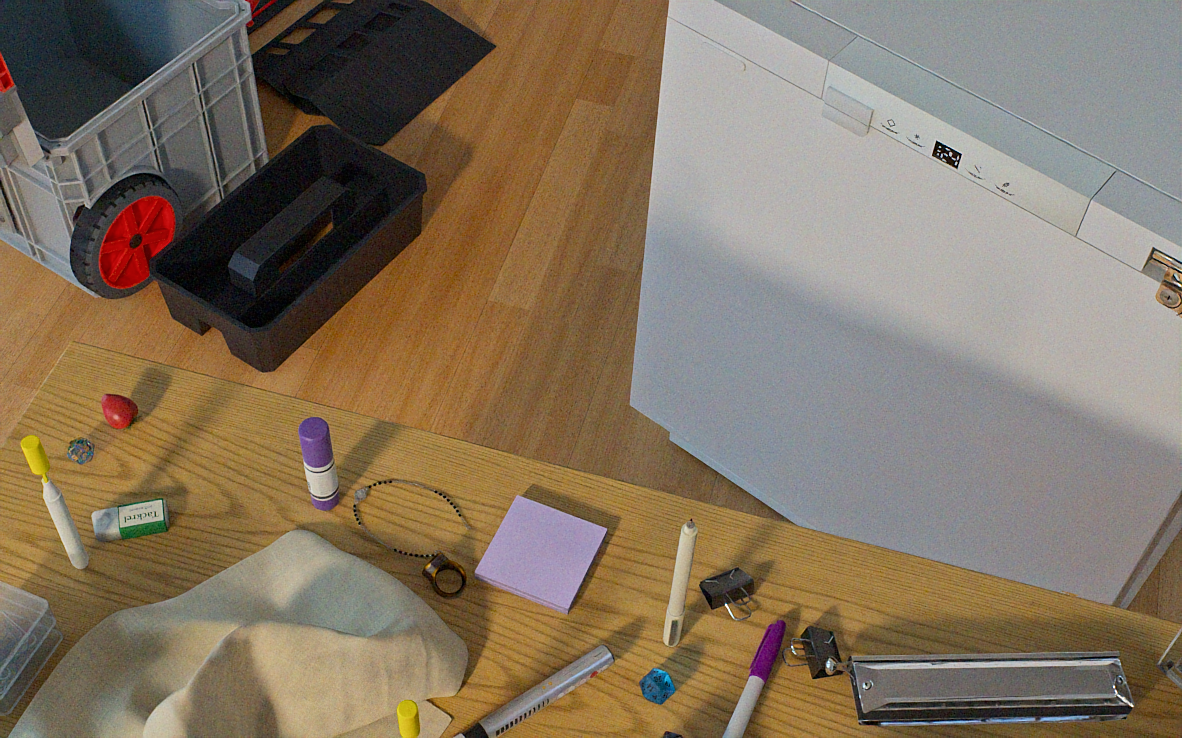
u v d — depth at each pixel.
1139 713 0.997
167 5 2.213
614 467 2.007
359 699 0.945
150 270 2.053
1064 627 1.035
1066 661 0.993
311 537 1.041
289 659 0.943
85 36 2.409
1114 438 1.331
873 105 1.278
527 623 1.019
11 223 2.142
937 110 1.247
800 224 1.429
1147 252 1.184
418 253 2.232
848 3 1.330
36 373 2.062
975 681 0.972
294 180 2.251
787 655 1.012
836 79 1.287
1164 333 1.222
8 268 2.178
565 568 1.037
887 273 1.392
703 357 1.665
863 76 1.270
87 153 1.974
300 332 2.087
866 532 1.665
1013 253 1.276
